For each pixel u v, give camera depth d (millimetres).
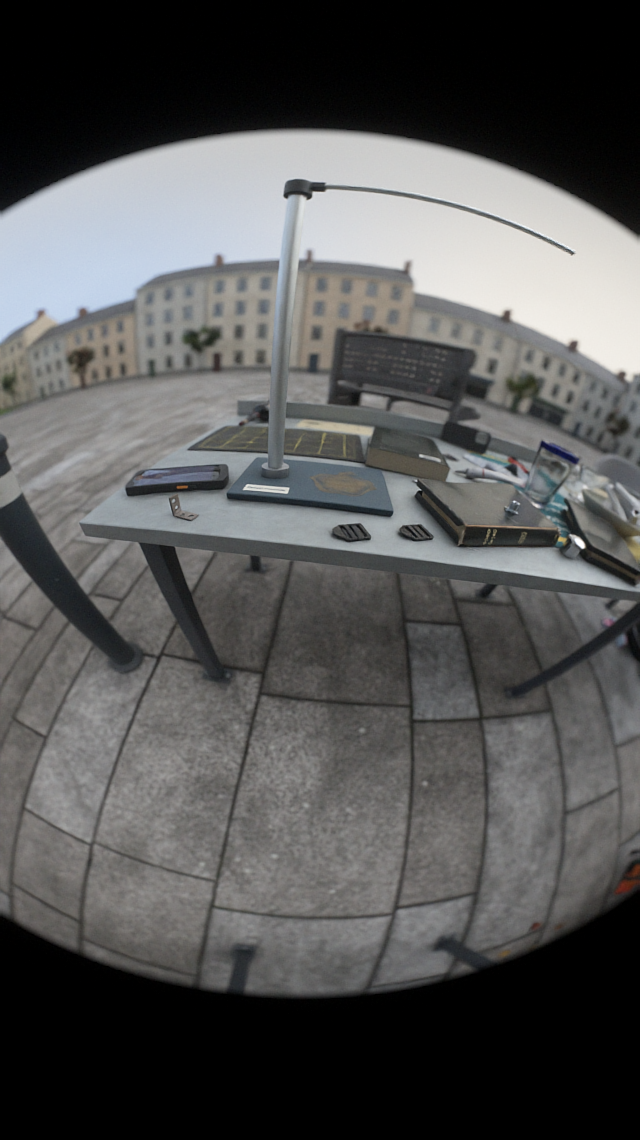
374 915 235
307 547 310
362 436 696
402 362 1020
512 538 329
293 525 336
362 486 410
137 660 898
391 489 438
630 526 381
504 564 308
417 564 309
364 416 802
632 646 965
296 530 328
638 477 1324
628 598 301
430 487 385
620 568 305
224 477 395
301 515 354
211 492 390
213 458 500
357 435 690
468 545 328
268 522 337
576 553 324
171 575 479
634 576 293
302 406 800
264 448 548
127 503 360
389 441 535
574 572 309
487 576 309
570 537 325
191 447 546
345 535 320
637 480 1342
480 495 389
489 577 310
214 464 434
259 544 315
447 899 246
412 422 791
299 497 368
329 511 367
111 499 368
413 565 311
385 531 340
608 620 1132
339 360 1135
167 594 525
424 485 391
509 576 304
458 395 1004
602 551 308
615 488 403
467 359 861
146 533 322
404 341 937
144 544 423
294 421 785
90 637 702
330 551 310
